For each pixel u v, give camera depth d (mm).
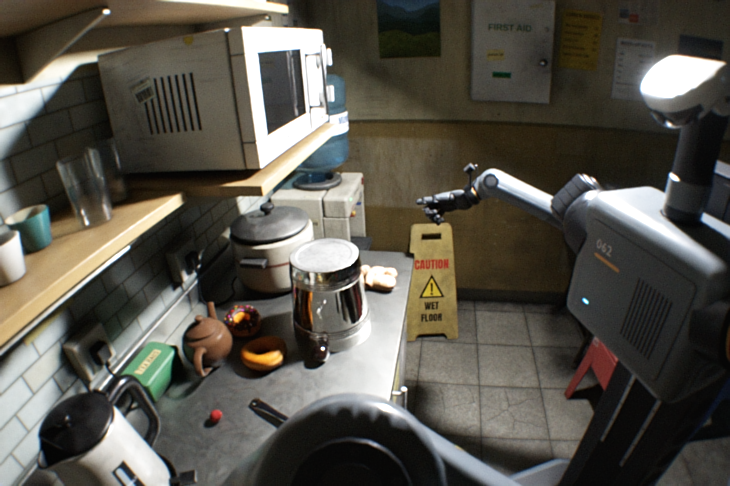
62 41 470
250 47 597
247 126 642
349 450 127
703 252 412
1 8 297
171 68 615
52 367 600
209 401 756
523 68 1621
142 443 523
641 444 717
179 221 993
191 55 599
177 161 699
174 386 791
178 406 742
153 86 636
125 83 642
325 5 1780
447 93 1882
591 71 1685
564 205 699
